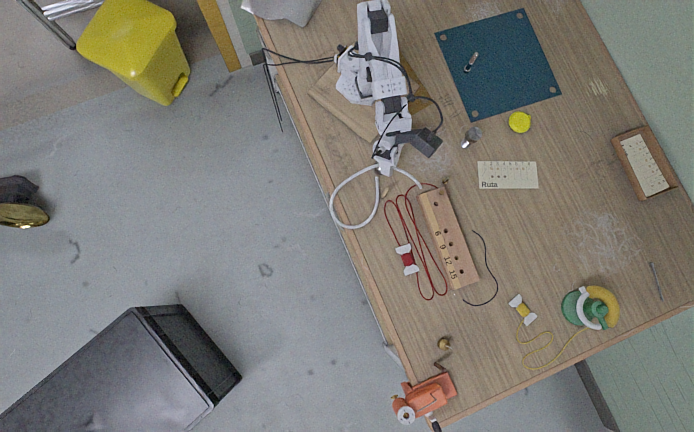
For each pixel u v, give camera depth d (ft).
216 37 5.165
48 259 5.424
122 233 5.529
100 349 3.973
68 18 5.996
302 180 5.774
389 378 5.398
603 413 5.317
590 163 3.008
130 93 5.856
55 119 5.739
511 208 2.921
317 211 5.713
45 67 5.856
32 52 5.882
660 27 2.750
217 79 5.957
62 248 5.456
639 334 4.129
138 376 3.951
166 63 5.220
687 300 2.876
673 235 2.950
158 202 5.622
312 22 3.080
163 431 3.882
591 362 5.184
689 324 3.487
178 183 5.679
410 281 2.800
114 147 5.716
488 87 3.058
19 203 4.976
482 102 3.036
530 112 3.050
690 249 2.939
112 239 5.509
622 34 3.029
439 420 2.661
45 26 5.378
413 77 3.039
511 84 3.072
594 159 3.015
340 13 3.104
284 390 5.307
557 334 2.791
